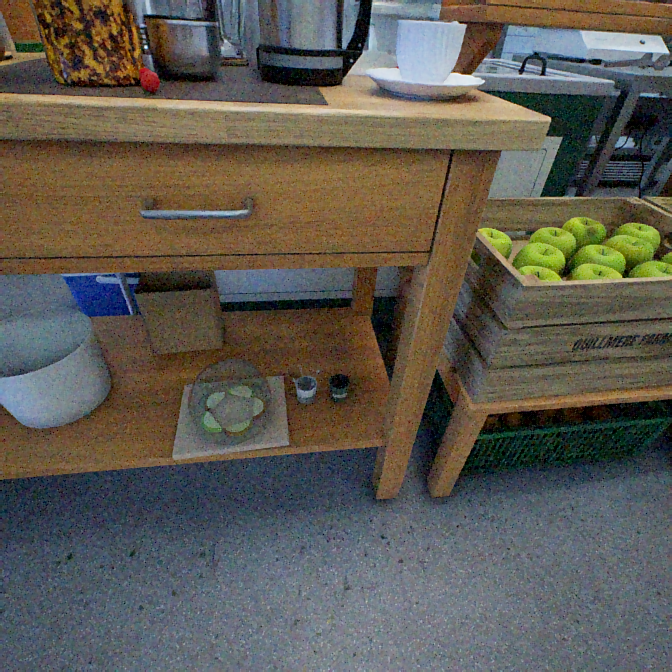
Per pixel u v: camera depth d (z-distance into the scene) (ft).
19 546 2.830
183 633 2.482
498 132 1.331
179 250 1.566
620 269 2.318
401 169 1.473
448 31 1.377
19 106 1.108
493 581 2.805
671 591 2.810
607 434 3.342
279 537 2.970
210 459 2.642
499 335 2.081
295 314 3.893
